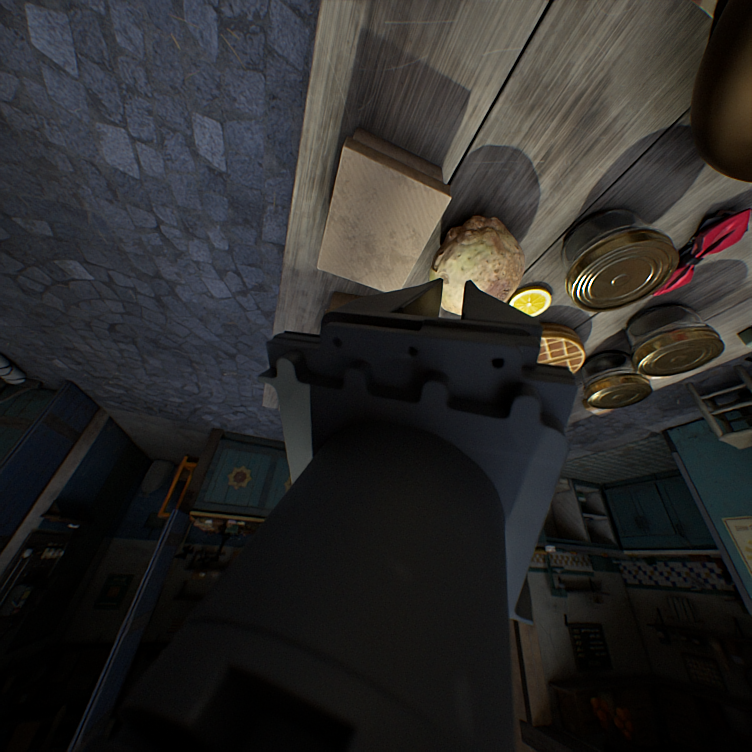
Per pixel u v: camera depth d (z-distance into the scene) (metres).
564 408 0.065
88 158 1.061
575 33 0.239
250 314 1.695
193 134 0.981
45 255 1.431
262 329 1.802
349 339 0.075
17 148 1.046
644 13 0.229
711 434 2.329
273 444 3.445
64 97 0.919
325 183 0.346
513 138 0.300
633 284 0.341
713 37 0.206
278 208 1.170
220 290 1.554
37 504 2.478
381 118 0.292
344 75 0.268
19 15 0.782
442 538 0.050
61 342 2.044
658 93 0.266
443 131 0.298
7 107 0.948
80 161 1.070
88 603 3.688
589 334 0.533
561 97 0.272
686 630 3.302
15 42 0.823
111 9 0.762
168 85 0.880
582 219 0.363
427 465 0.062
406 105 0.283
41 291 1.638
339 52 0.256
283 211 1.179
